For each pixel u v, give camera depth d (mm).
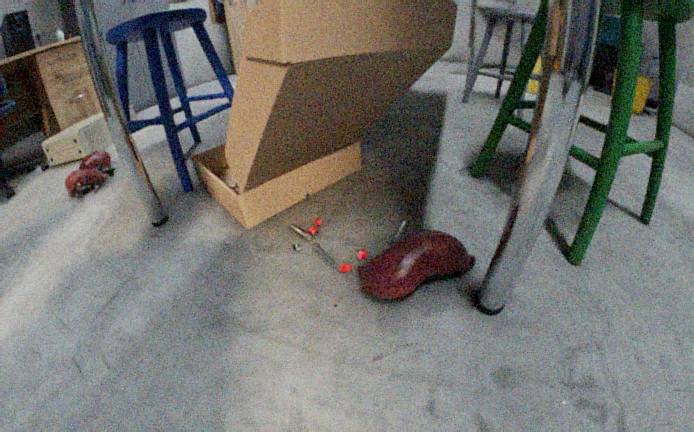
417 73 407
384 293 324
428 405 236
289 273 403
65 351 258
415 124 946
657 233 391
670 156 728
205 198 602
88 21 275
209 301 359
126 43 532
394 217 504
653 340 228
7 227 555
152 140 1091
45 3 1068
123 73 563
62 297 342
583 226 345
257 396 250
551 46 154
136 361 269
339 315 339
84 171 695
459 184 589
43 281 369
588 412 189
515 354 268
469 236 447
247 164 375
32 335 265
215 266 418
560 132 177
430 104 1190
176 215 550
